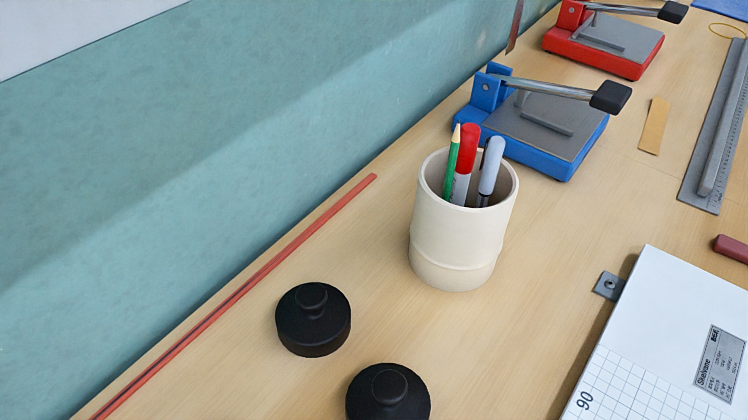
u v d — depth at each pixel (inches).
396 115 24.80
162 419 15.22
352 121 21.72
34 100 10.67
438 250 17.52
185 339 16.97
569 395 16.11
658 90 29.03
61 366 14.53
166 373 16.26
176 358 16.63
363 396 14.97
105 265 14.26
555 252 20.28
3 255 11.61
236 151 16.64
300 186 20.69
